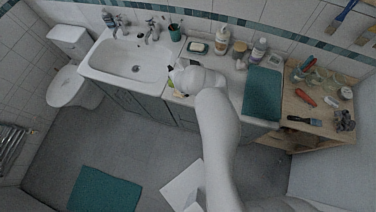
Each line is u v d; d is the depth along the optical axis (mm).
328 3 566
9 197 1111
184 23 930
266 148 1540
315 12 621
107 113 1693
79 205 1312
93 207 1311
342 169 847
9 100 1160
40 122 1495
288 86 913
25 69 1235
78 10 1035
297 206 137
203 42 978
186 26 949
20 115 1277
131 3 878
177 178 1428
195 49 919
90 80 991
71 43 1169
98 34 1264
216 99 271
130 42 1017
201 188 1392
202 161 1489
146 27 1037
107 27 1056
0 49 1009
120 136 1594
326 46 752
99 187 1386
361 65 767
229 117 240
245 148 1545
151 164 1489
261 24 780
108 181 1409
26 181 1382
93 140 1573
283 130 1119
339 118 775
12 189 1238
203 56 935
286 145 1364
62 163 1470
